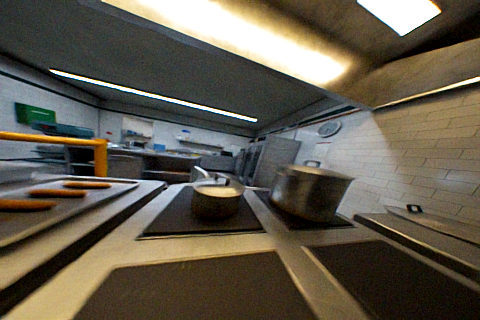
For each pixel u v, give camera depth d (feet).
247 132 14.497
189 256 0.597
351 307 0.479
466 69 2.085
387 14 1.987
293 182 1.167
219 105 8.247
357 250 0.792
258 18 2.097
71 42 4.320
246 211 1.107
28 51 5.253
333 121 4.629
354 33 2.368
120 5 1.701
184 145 13.194
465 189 2.054
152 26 1.908
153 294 0.409
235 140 14.419
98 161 3.490
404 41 2.378
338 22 2.227
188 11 1.874
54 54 5.192
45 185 1.036
